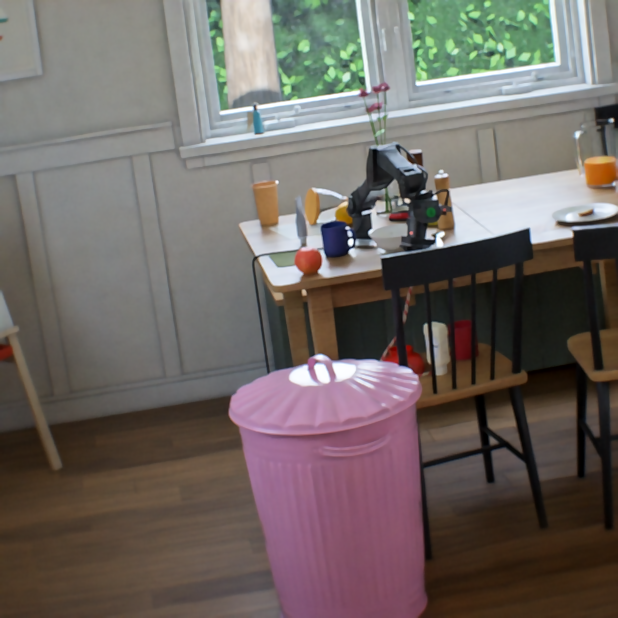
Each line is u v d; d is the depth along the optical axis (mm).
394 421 3930
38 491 5290
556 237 4766
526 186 5497
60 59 5712
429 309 4308
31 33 5653
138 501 5113
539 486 4533
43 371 5916
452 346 4376
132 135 5802
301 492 3915
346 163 5977
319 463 3879
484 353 4706
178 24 5750
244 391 4102
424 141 6016
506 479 4937
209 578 4483
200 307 5980
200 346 6008
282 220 5439
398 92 6035
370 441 3890
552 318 5798
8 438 5850
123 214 5861
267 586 4390
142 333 5958
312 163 5954
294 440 3874
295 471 3901
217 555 4634
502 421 5439
